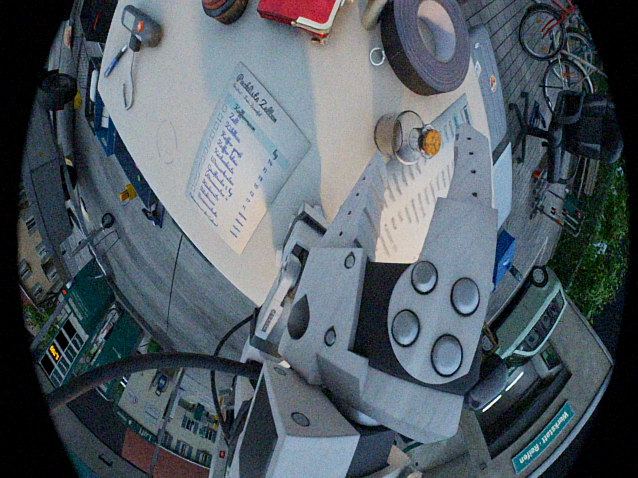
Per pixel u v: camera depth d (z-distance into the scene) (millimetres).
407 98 169
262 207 226
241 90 156
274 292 111
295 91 166
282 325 143
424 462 4995
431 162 204
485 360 1122
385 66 153
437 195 227
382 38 134
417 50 111
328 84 165
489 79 396
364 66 154
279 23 126
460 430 4703
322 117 182
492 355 1028
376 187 77
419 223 248
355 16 125
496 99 434
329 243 70
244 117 171
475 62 381
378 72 157
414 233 256
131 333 1414
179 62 119
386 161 208
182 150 176
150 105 131
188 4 81
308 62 152
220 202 216
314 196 226
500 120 480
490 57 339
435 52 135
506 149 545
